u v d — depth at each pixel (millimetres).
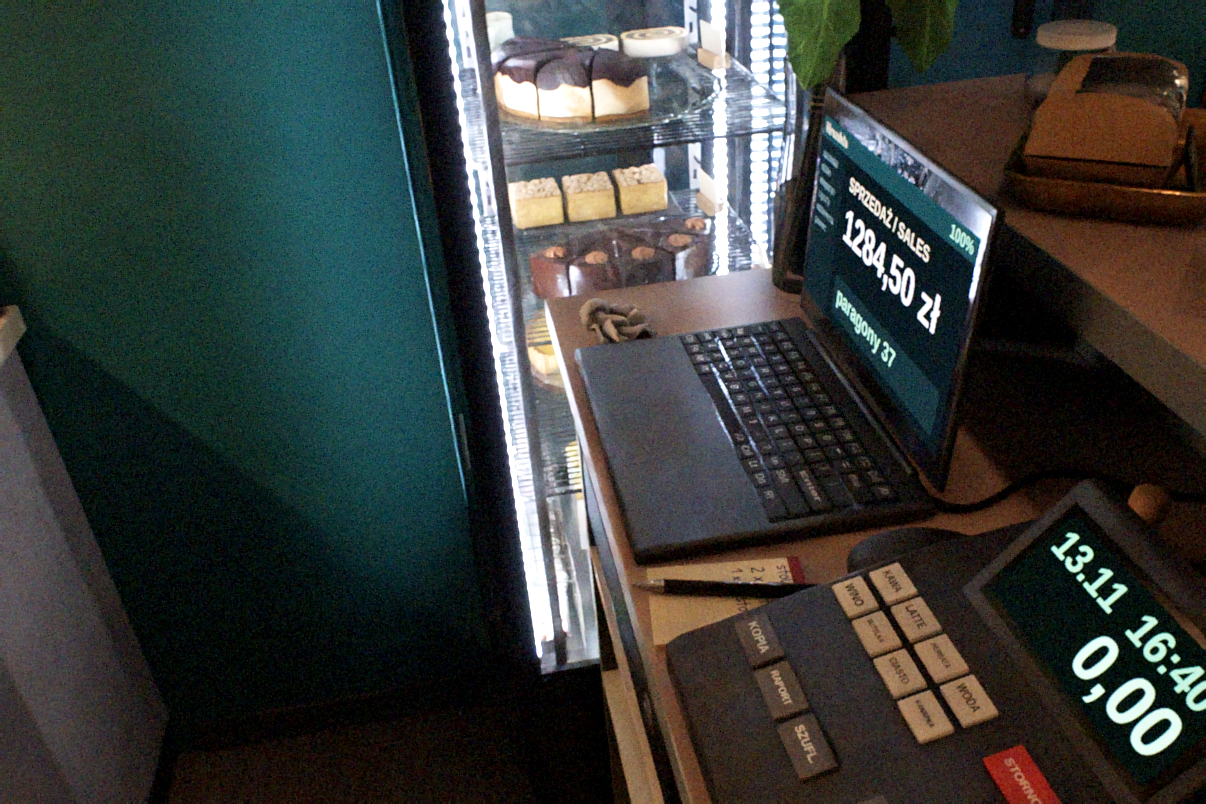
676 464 817
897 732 538
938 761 518
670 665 627
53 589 1464
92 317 1464
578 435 1005
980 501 767
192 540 1679
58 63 1293
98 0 1266
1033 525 589
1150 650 500
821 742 542
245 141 1380
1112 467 801
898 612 597
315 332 1535
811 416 860
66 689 1457
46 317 1452
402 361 1584
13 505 1383
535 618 1468
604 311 1045
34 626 1390
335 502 1690
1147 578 520
